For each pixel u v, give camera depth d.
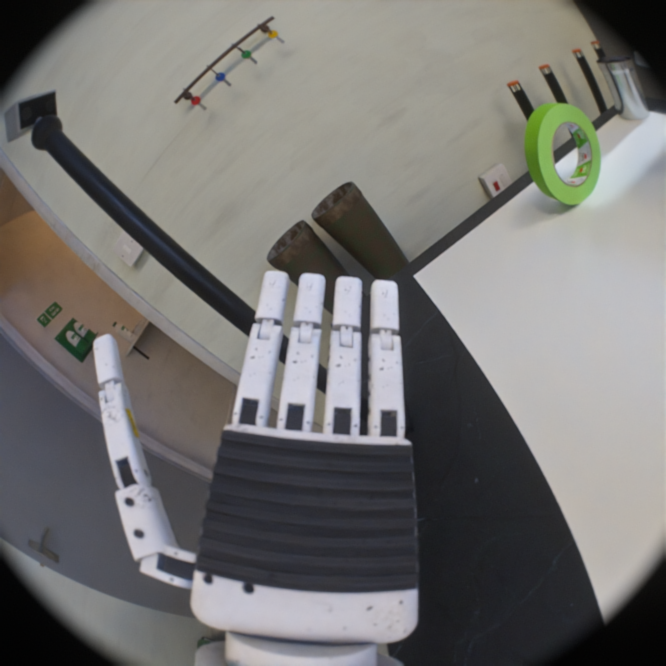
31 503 0.527
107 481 0.938
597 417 0.138
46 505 0.588
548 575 0.094
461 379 0.251
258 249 0.780
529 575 0.103
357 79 0.553
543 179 0.234
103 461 0.986
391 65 0.532
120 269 0.743
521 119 0.609
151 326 2.016
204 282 0.177
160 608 0.657
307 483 0.091
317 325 0.152
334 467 0.096
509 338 0.237
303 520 0.081
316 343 0.142
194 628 0.753
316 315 0.149
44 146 0.100
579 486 0.120
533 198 0.315
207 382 2.196
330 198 0.680
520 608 0.089
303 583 0.065
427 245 0.824
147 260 0.745
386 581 0.066
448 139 0.653
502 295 0.271
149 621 0.623
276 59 0.502
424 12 0.429
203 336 0.910
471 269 0.328
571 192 0.239
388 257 0.635
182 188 0.655
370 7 0.425
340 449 0.101
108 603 0.548
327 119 0.610
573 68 0.467
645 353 0.127
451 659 0.083
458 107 0.600
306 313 0.149
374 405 0.126
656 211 0.152
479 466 0.187
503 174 0.678
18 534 0.376
